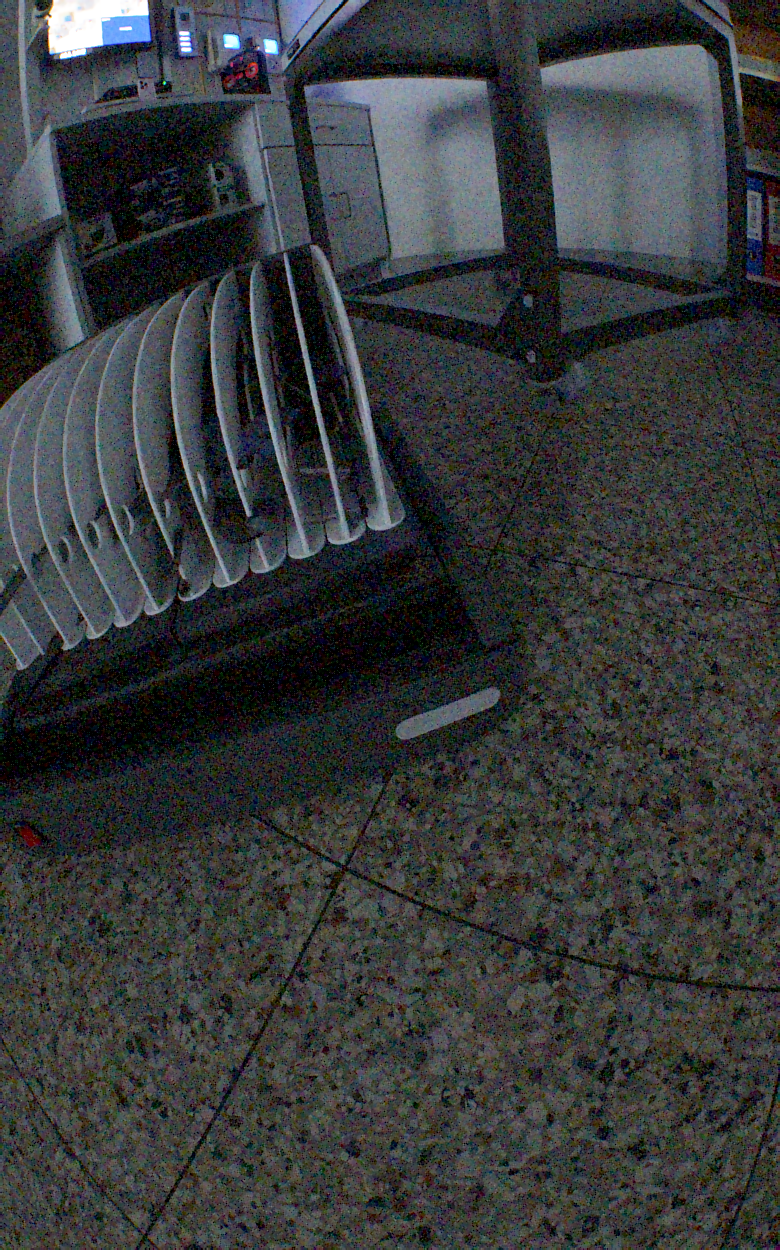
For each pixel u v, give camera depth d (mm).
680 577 405
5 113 555
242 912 252
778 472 505
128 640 296
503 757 314
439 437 672
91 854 279
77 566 291
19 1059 138
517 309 599
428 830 284
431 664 278
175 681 316
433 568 339
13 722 281
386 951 231
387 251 1942
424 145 1609
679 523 460
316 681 357
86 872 267
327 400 549
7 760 279
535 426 658
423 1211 116
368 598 327
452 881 258
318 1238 100
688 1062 150
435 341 1059
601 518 484
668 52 970
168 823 280
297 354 508
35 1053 148
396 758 307
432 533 366
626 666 348
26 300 813
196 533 351
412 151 1644
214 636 321
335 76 864
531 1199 114
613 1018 181
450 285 1658
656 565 421
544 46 839
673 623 369
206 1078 170
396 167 1714
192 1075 170
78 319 767
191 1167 122
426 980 216
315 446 457
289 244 1388
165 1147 129
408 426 716
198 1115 151
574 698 337
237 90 1126
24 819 238
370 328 1276
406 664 281
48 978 197
